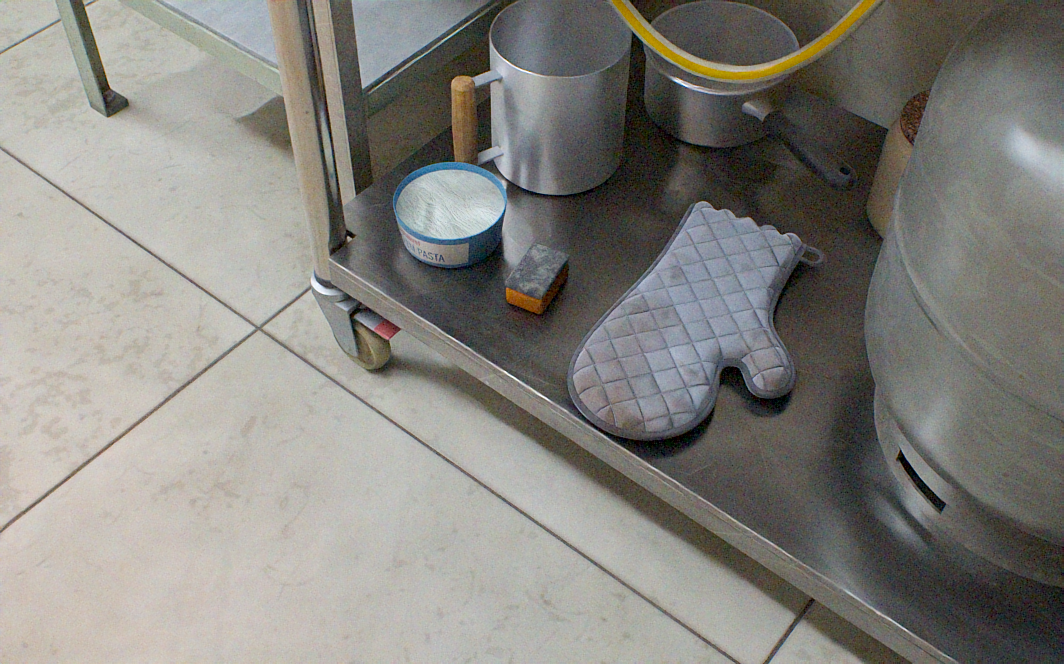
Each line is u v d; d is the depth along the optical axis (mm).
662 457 1046
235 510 1209
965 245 800
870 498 1021
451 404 1298
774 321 1149
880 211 1208
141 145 1568
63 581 1156
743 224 1195
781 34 1328
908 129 1143
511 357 1118
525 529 1197
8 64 1677
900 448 1016
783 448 1054
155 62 1682
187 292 1401
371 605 1142
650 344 1093
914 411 916
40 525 1196
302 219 1481
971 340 827
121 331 1361
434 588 1154
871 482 1031
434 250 1168
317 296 1273
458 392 1308
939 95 838
